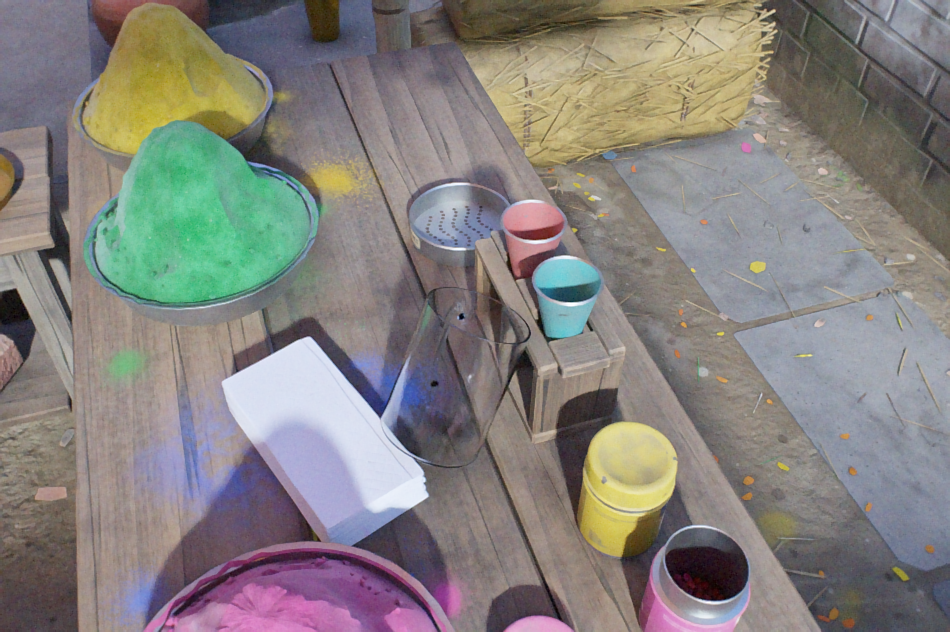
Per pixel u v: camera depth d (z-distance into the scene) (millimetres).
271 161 970
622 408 737
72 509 1539
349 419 682
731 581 588
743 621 609
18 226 1198
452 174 957
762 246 2035
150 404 735
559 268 669
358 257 863
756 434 1667
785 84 2430
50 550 1484
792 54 2372
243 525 657
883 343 1828
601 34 2024
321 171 958
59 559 1473
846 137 2240
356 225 896
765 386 1748
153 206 738
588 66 2011
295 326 798
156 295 749
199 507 667
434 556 641
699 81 2141
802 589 1450
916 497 1571
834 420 1688
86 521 658
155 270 754
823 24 2229
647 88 2094
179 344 782
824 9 2214
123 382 751
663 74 2084
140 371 759
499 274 713
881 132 2117
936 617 1419
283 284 790
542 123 2069
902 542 1509
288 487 662
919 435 1666
